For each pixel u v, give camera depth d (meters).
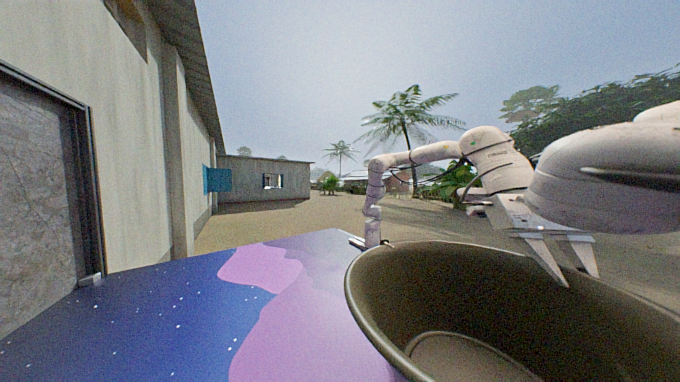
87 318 0.446
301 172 9.038
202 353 0.356
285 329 0.415
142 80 1.201
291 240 1.050
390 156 0.598
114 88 0.904
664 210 0.088
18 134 0.431
